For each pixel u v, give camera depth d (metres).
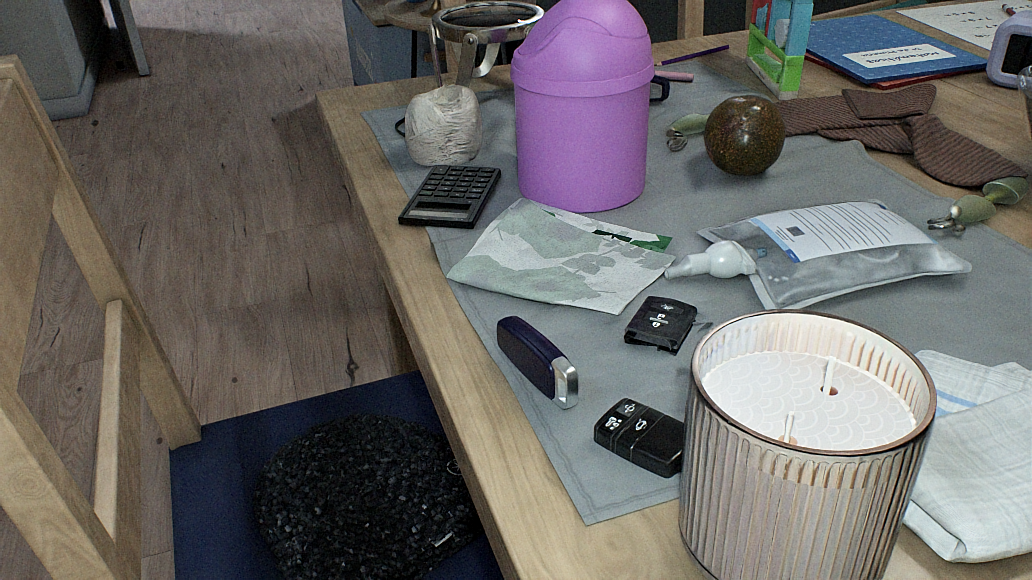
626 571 0.422
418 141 0.823
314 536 0.751
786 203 0.746
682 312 0.586
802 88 0.991
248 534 0.809
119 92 3.402
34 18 2.986
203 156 2.813
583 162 0.717
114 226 2.408
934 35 1.144
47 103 3.126
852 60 1.032
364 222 0.791
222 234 2.342
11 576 1.373
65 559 0.490
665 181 0.786
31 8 2.968
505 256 0.675
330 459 0.833
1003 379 0.519
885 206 0.707
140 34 4.129
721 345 0.389
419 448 0.848
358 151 0.884
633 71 0.689
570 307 0.612
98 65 3.686
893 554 0.424
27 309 0.537
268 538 0.770
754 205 0.745
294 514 0.779
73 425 1.683
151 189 2.609
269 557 0.785
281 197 2.526
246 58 3.726
